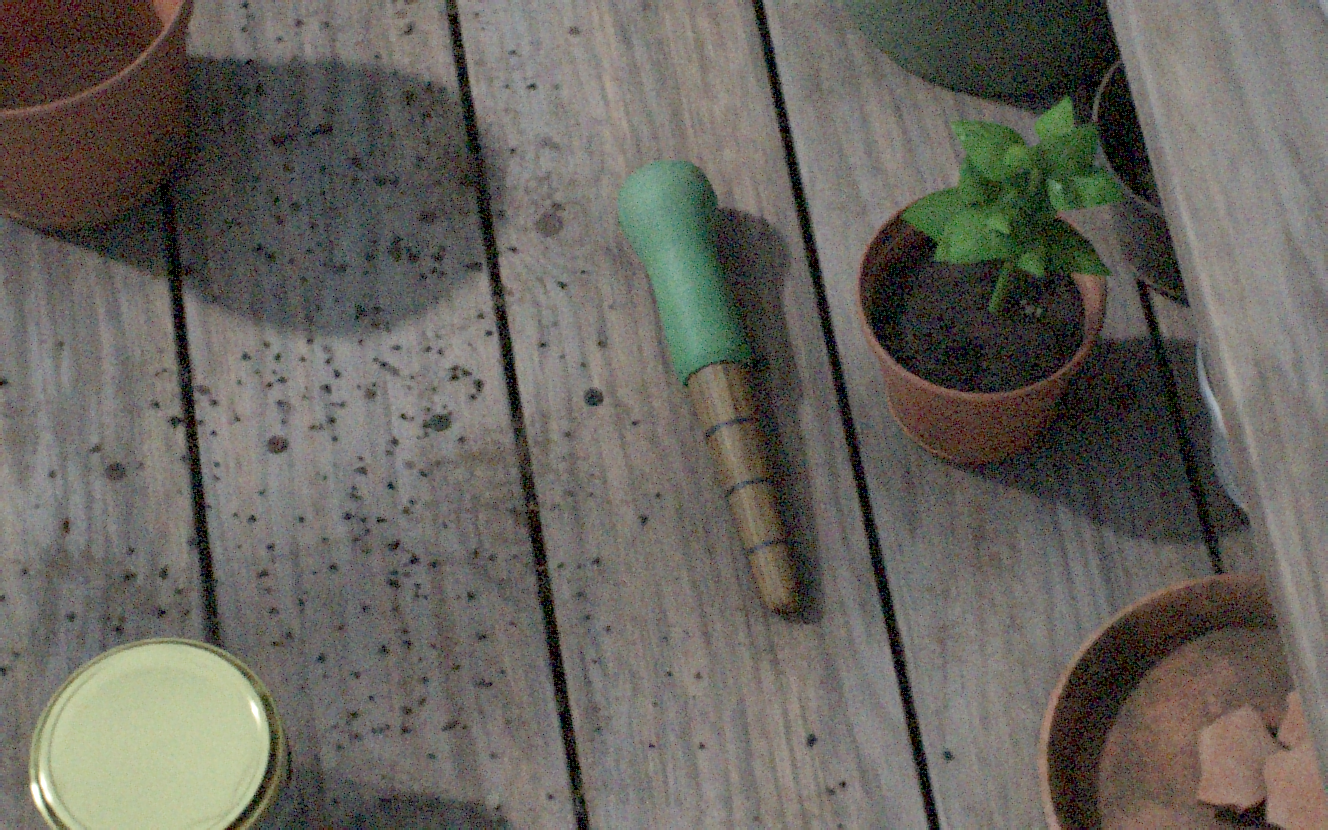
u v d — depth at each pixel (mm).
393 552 1285
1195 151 840
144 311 1339
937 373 1243
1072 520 1284
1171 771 1226
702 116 1377
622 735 1246
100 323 1337
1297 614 779
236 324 1335
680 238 1309
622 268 1343
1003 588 1272
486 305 1336
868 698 1251
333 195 1363
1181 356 1317
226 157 1373
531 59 1392
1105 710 1238
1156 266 1307
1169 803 1220
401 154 1372
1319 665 772
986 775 1235
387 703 1255
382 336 1331
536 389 1318
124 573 1282
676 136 1372
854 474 1298
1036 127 1154
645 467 1300
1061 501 1288
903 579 1274
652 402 1313
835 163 1365
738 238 1348
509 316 1334
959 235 1166
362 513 1293
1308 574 784
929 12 1334
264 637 1269
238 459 1306
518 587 1277
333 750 1247
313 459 1305
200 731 1151
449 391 1318
